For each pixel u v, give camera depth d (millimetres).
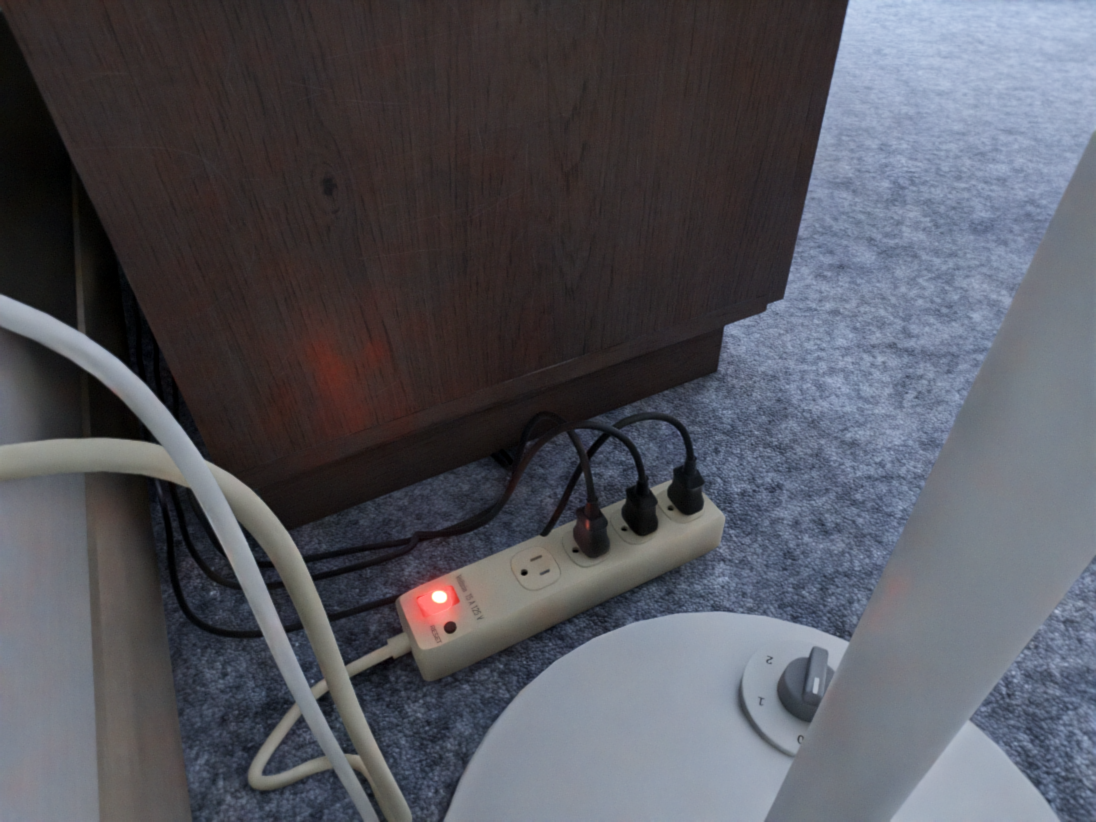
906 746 194
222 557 524
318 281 413
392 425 501
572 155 443
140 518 518
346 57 352
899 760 199
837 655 415
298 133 362
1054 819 369
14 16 287
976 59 1372
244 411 440
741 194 528
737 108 481
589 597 473
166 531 537
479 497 562
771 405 636
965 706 179
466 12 366
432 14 359
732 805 355
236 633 471
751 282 590
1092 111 1154
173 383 670
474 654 447
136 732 358
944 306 747
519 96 405
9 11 286
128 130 328
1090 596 483
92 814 308
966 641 161
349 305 431
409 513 551
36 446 146
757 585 496
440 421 519
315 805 395
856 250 838
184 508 560
